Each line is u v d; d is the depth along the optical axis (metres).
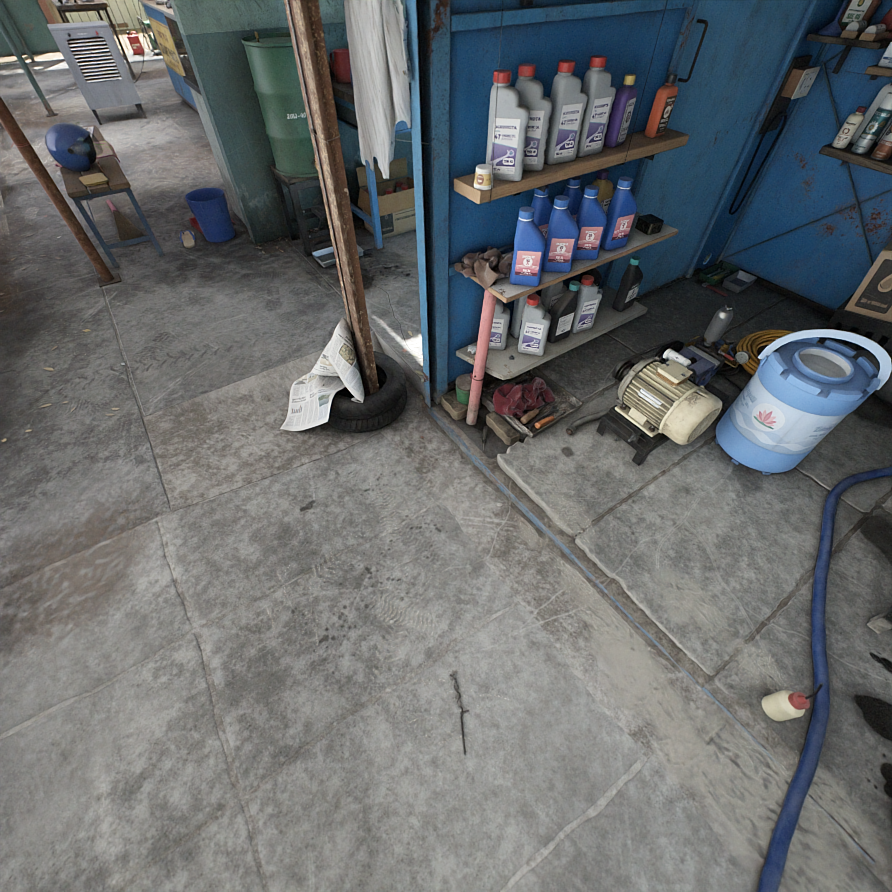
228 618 1.354
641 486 1.673
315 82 1.121
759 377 1.551
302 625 1.367
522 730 1.179
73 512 1.592
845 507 1.607
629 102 1.419
